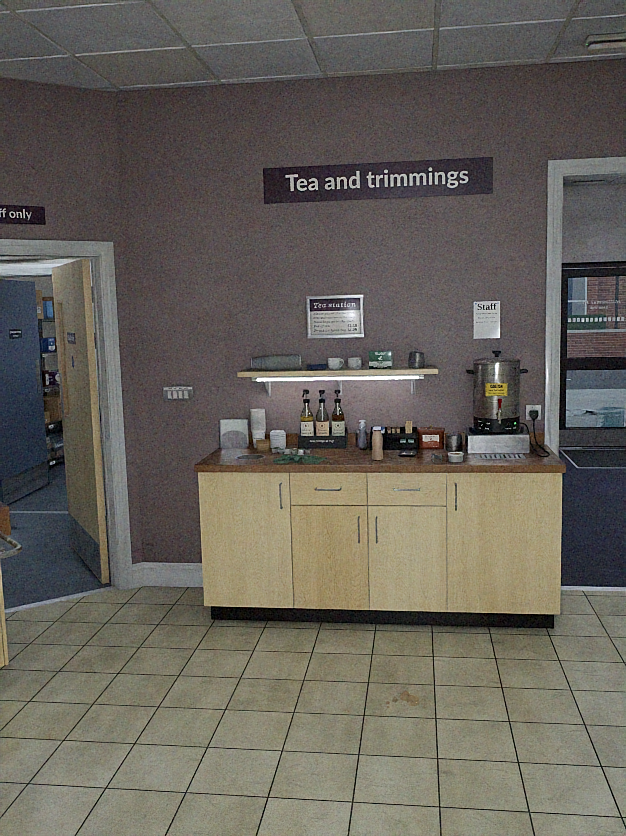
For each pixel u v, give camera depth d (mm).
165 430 4912
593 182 8380
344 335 4670
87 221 4651
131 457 4942
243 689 3638
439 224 4532
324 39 3850
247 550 4315
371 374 4483
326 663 3881
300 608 4394
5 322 7248
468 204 4496
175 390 4859
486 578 4163
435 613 4297
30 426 7723
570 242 9005
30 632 4358
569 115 4364
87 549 5416
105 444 4932
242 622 4419
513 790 2830
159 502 4981
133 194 4740
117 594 4913
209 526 4325
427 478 4133
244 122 4598
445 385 4650
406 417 4706
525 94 4379
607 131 4349
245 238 4688
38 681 3772
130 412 4910
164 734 3268
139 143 4694
